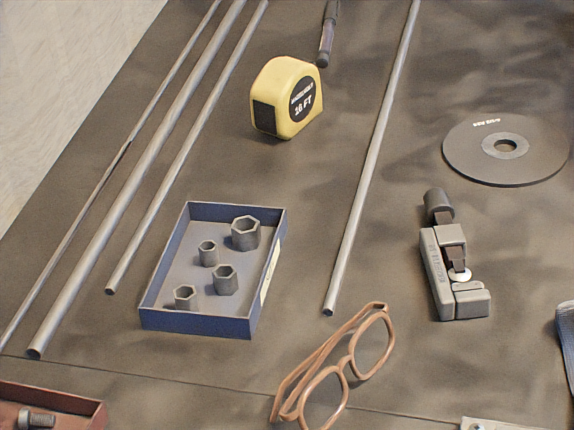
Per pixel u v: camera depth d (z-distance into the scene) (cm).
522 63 119.4
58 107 111.0
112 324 92.6
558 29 124.3
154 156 109.2
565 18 126.0
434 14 128.6
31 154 107.8
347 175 106.2
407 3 130.9
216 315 89.2
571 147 107.4
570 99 113.6
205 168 108.5
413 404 84.0
